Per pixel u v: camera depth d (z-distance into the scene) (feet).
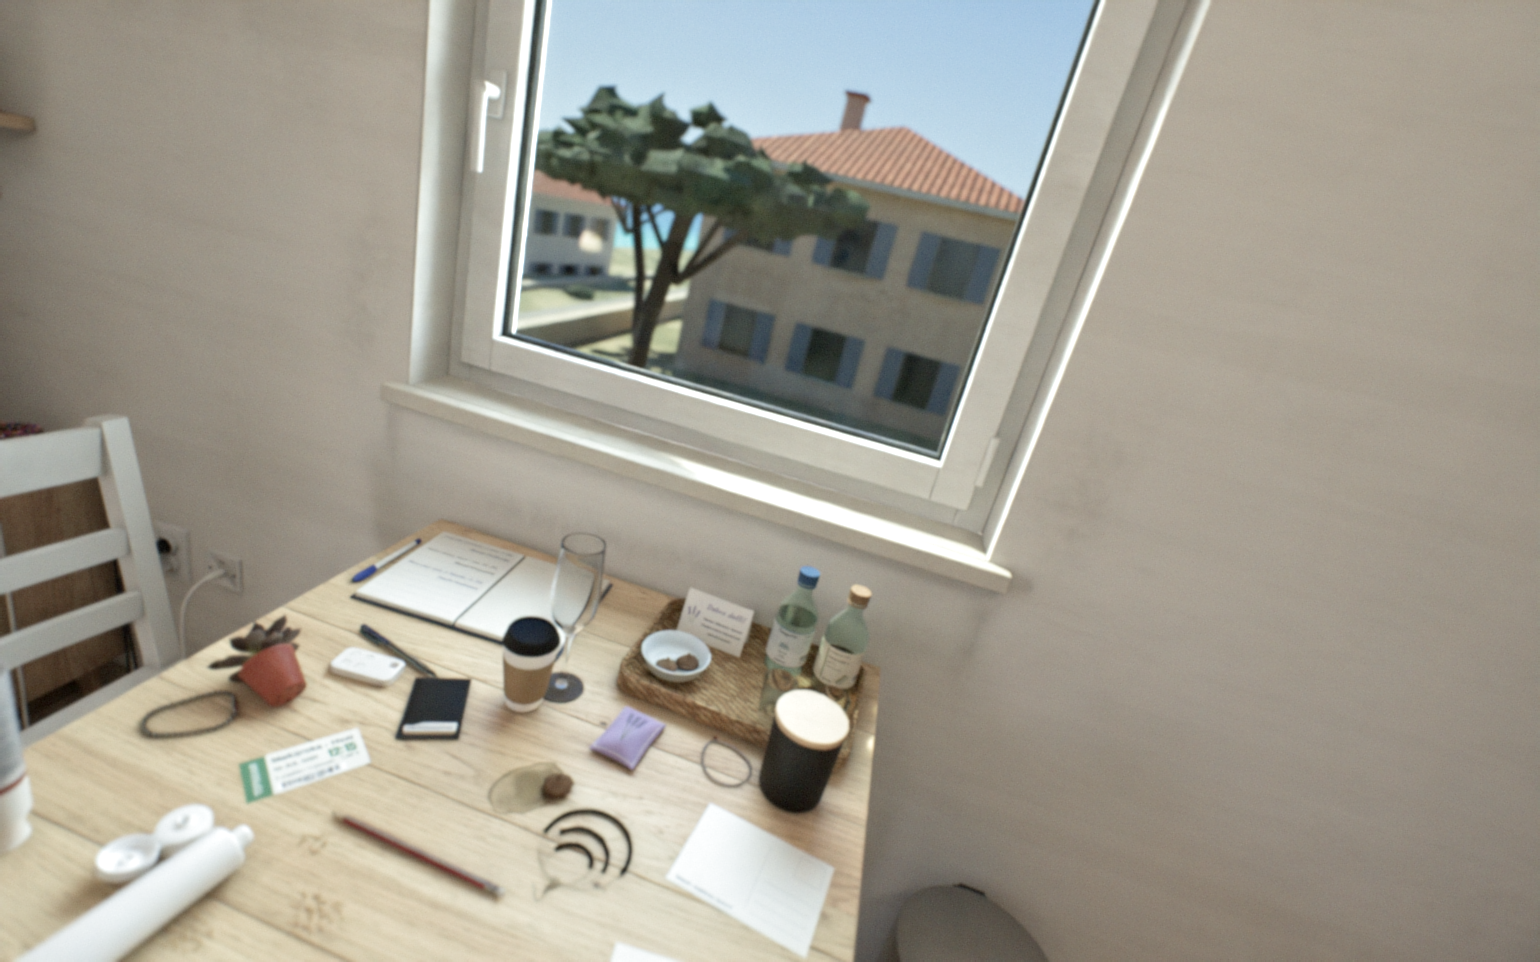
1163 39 2.795
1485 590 2.793
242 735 2.305
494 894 1.988
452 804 2.238
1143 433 2.939
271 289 3.830
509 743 2.522
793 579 3.552
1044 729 3.450
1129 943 3.689
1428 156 2.444
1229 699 3.177
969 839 3.747
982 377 3.279
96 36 3.637
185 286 3.971
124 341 4.208
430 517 4.019
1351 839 3.227
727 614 3.295
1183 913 3.557
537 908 1.987
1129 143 2.925
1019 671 3.393
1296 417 2.780
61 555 3.178
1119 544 3.097
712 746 2.731
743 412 3.628
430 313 3.789
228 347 4.023
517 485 3.804
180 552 4.582
